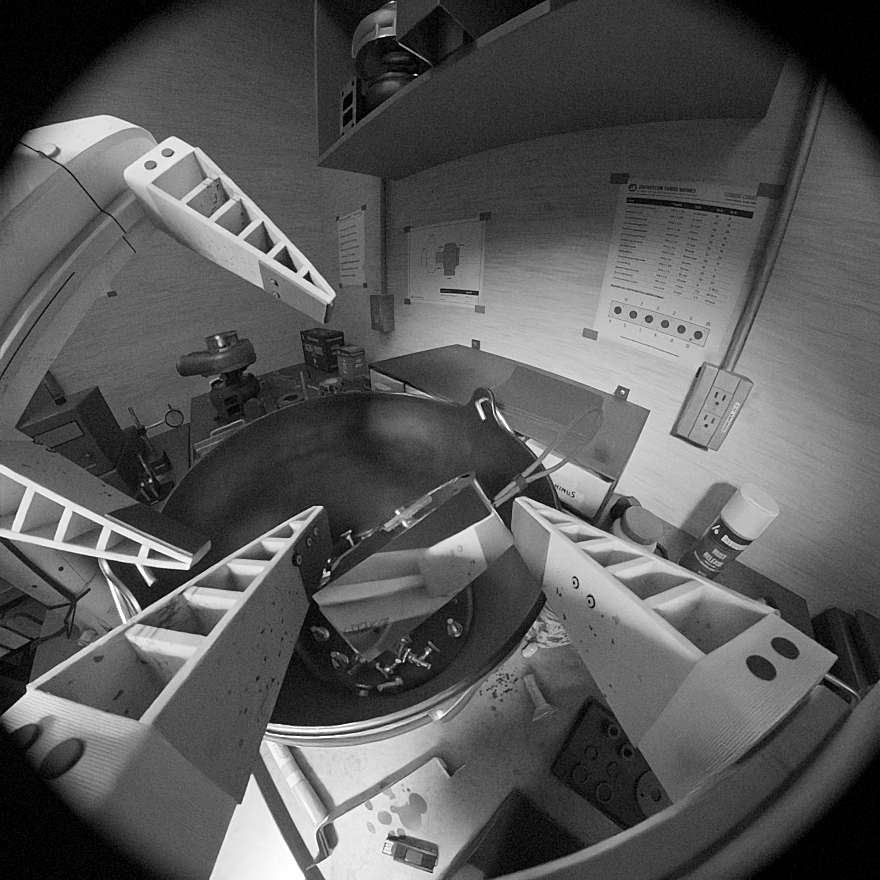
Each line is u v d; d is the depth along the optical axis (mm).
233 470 247
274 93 530
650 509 483
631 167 272
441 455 354
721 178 204
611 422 362
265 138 607
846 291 157
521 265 485
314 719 94
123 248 62
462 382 449
